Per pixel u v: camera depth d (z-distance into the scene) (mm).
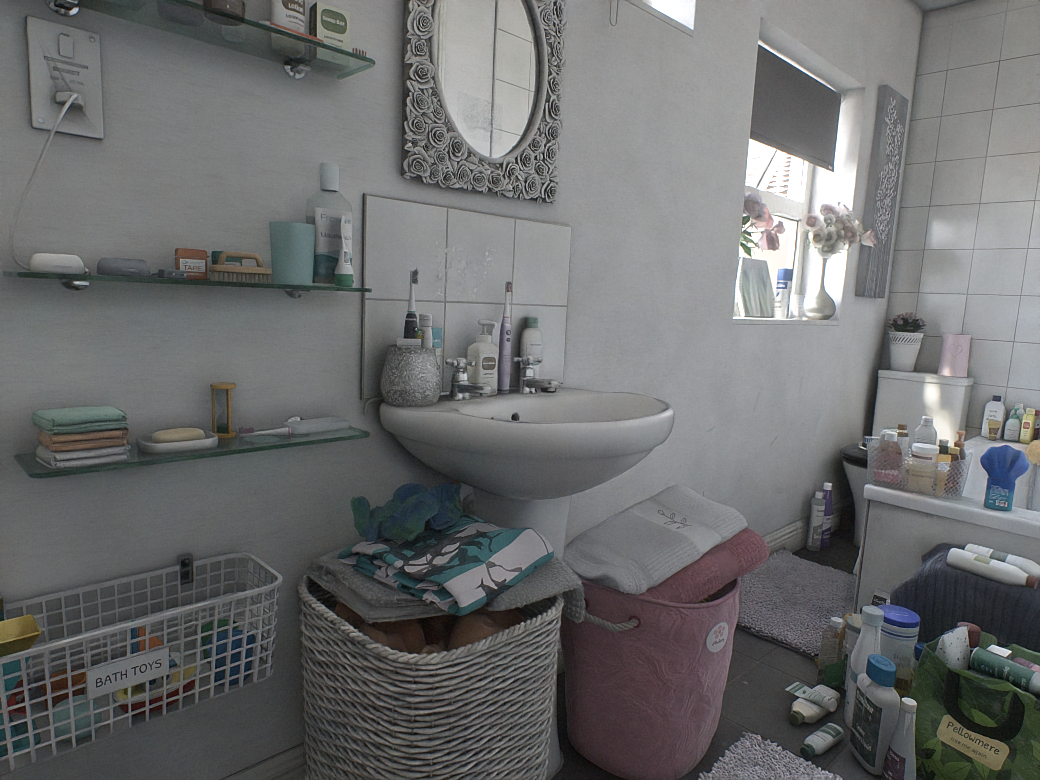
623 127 1807
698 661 1427
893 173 3114
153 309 1075
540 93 1557
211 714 1231
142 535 1109
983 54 3038
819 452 3039
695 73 1999
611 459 1219
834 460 3178
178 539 1149
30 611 1014
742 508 2588
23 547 997
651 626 1408
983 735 1465
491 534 1172
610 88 1750
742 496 2575
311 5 1184
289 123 1185
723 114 2132
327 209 1163
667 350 2092
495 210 1537
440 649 1183
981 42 3041
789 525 2909
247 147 1141
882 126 2949
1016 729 1413
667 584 1461
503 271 1568
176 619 1165
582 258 1764
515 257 1588
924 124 3223
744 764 1534
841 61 2662
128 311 1051
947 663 1546
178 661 1101
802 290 3107
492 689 1067
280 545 1281
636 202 1888
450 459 1244
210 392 1153
